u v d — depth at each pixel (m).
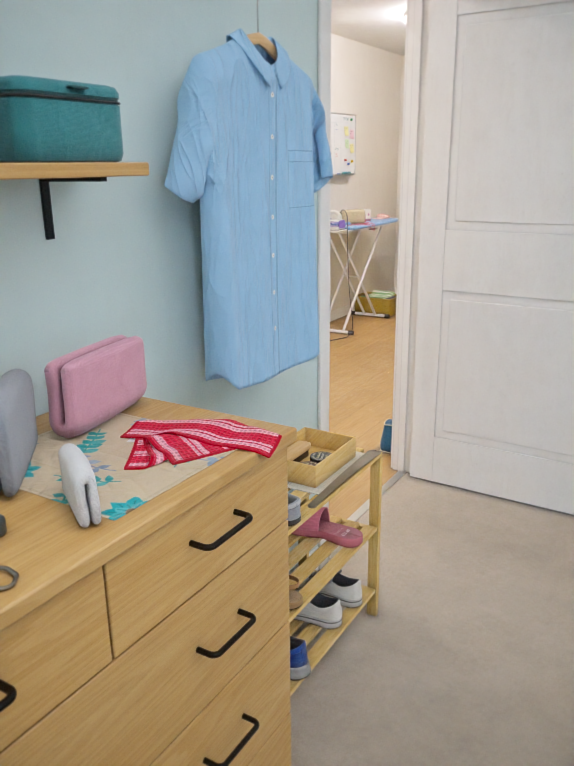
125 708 0.931
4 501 0.951
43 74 1.199
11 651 0.750
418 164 2.808
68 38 1.233
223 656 1.129
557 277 2.588
